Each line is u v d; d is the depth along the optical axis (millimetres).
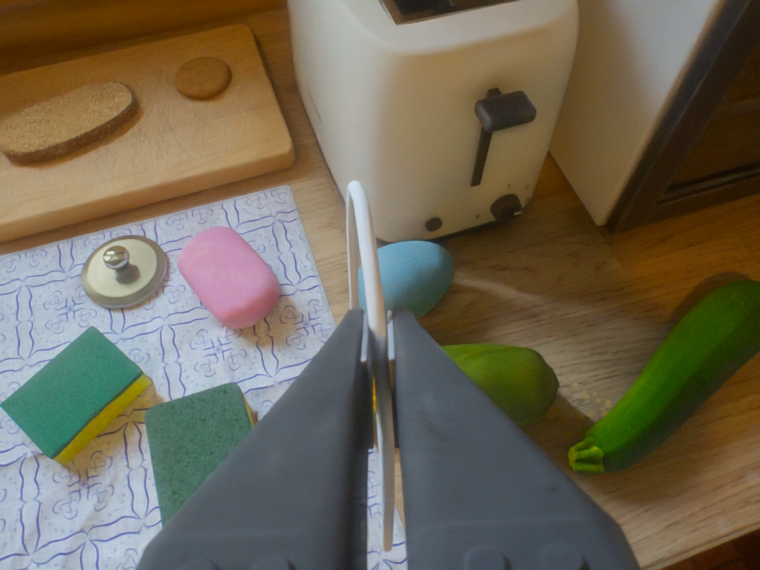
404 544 387
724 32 329
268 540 69
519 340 464
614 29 411
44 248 506
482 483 76
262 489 78
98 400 412
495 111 364
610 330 469
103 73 588
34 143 521
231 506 75
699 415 433
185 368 450
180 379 446
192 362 453
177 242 509
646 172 425
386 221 470
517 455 81
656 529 393
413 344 118
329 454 85
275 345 460
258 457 85
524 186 480
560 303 481
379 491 405
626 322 472
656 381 407
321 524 72
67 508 398
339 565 67
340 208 530
